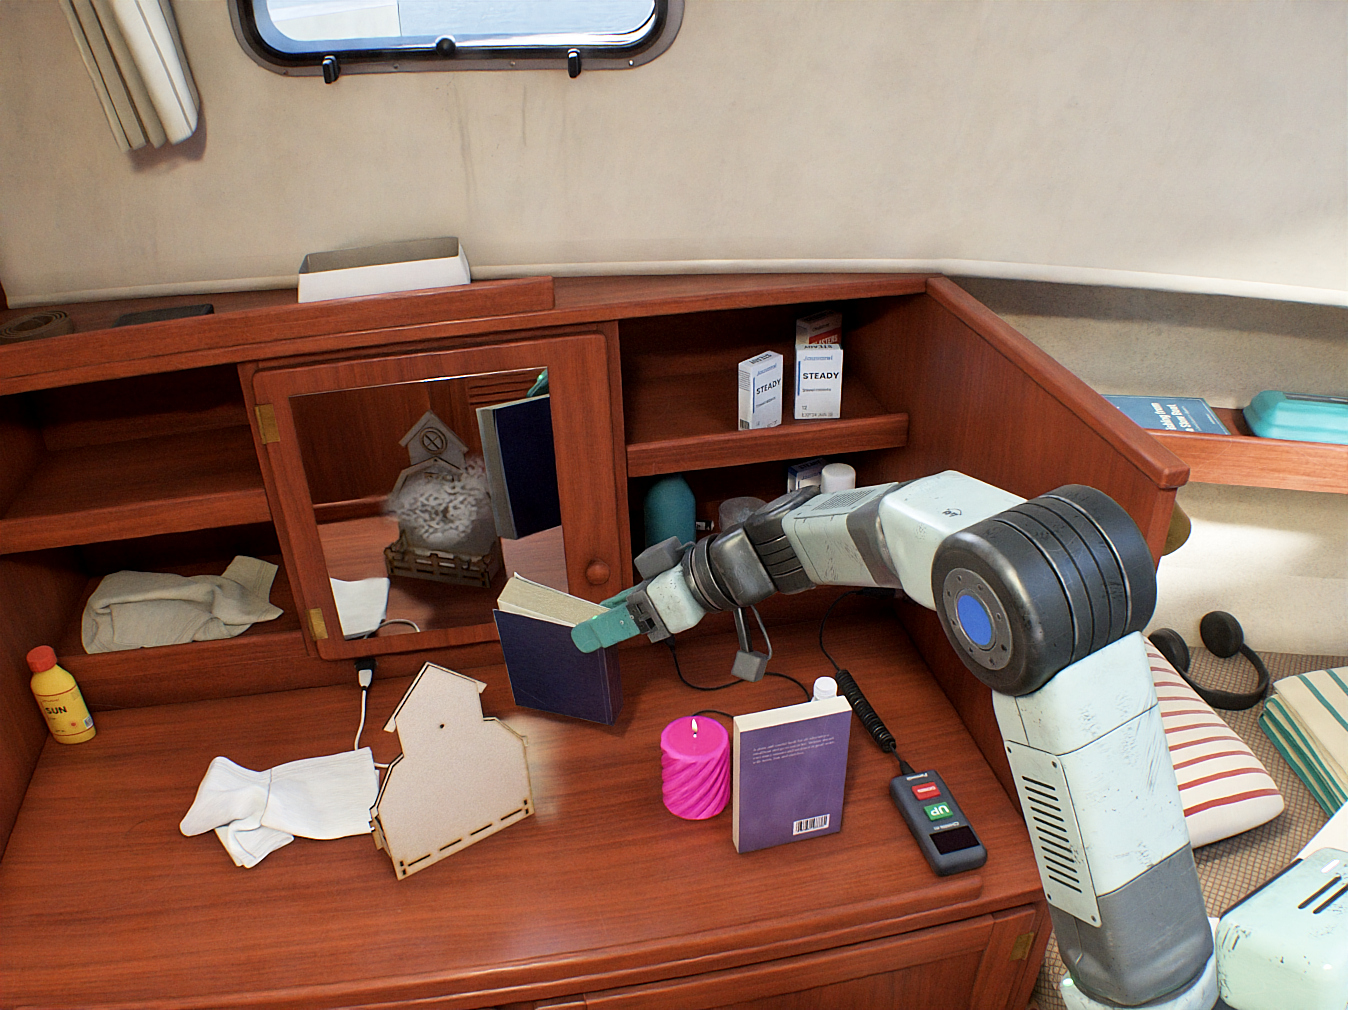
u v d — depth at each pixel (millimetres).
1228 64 965
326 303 1063
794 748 1009
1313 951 375
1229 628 1584
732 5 995
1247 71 964
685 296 1136
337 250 1139
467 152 1106
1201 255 1109
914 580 657
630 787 1159
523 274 1205
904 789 1106
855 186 1124
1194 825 1229
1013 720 595
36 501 1226
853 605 1421
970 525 607
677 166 1115
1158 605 1689
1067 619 537
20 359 1018
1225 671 1585
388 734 1240
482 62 1033
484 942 978
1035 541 550
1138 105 1015
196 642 1262
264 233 1172
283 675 1303
